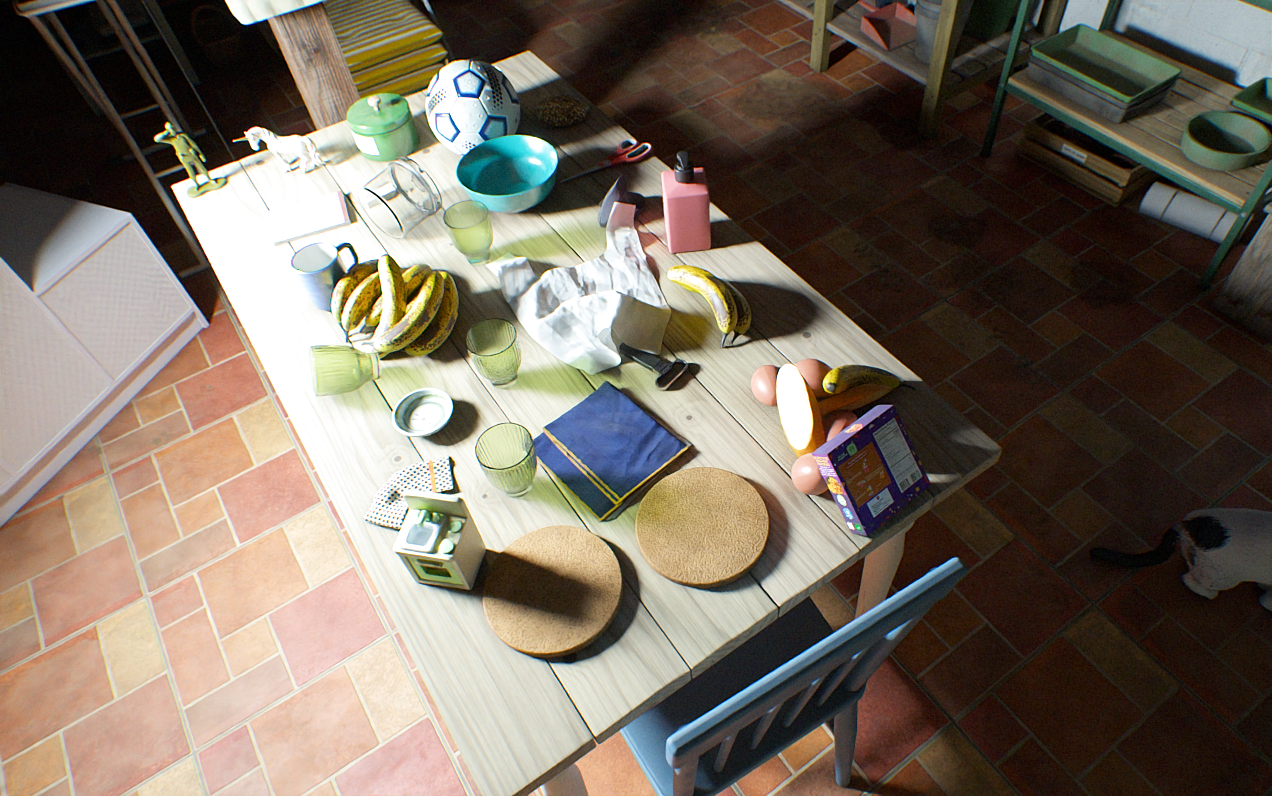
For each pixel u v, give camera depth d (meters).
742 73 3.342
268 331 1.458
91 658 1.919
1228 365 2.300
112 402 2.352
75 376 2.224
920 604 0.927
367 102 1.748
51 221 2.241
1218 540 1.742
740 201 2.837
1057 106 2.593
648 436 1.267
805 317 1.419
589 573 1.125
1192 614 1.864
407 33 2.837
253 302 1.507
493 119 1.631
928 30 2.850
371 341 1.388
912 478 1.157
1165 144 2.432
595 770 1.715
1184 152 2.398
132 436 2.321
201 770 1.753
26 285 2.049
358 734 1.782
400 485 1.230
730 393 1.323
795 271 2.610
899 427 1.148
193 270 2.718
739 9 3.670
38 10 1.914
